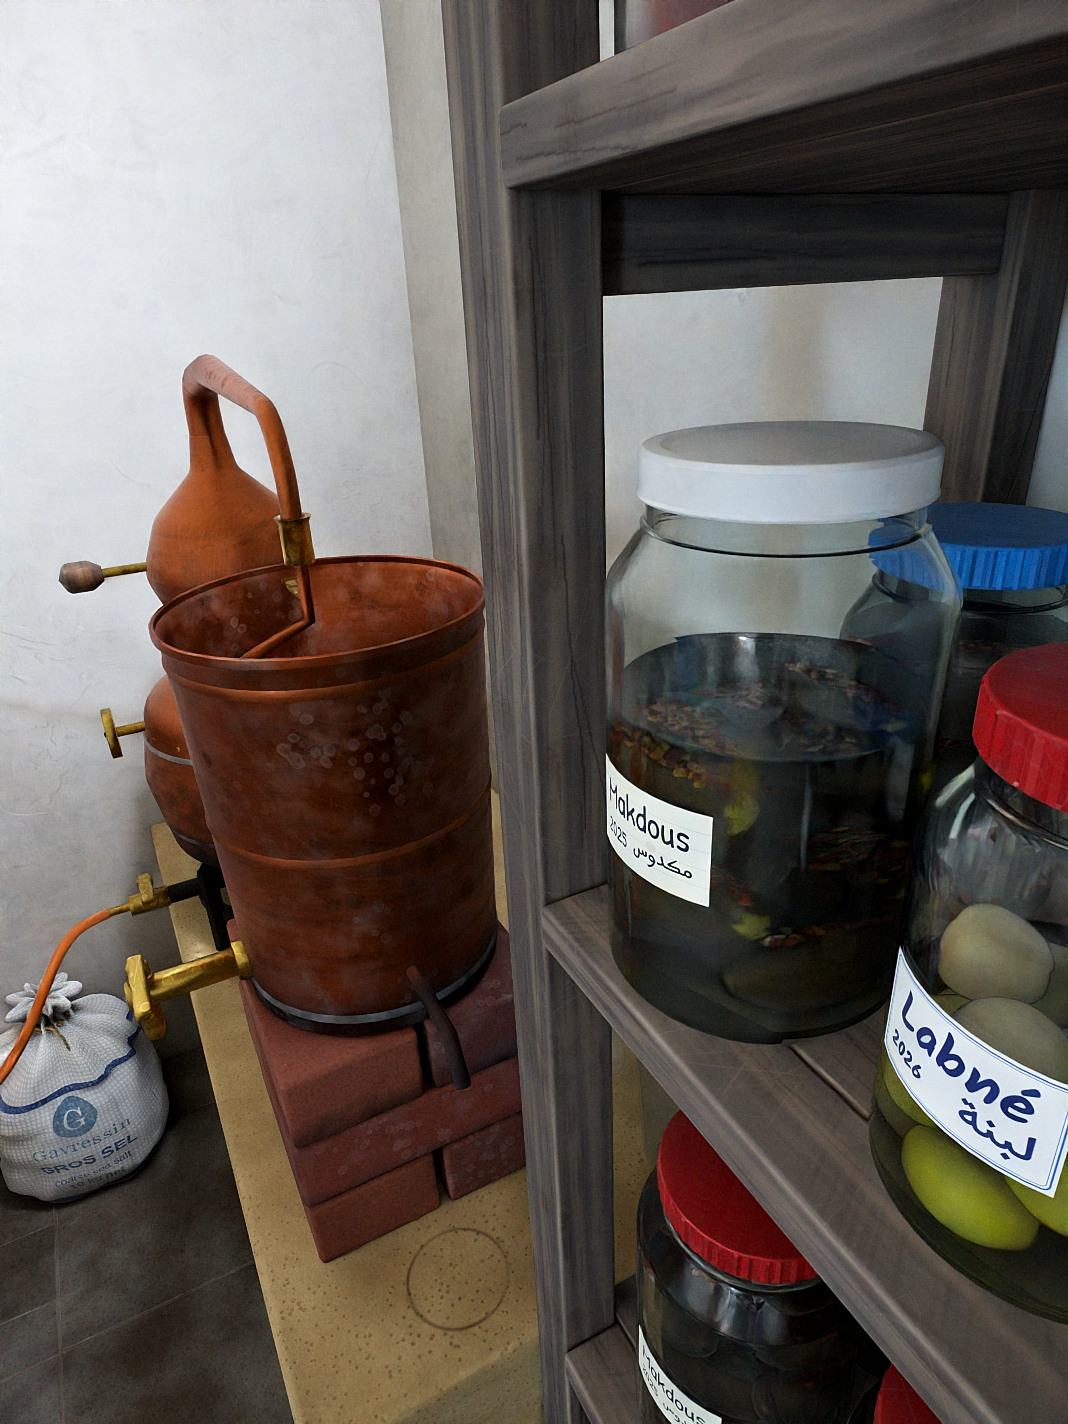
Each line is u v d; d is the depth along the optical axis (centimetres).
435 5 98.2
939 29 15.4
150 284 110.3
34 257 104.1
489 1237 72.8
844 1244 27.0
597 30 29.7
